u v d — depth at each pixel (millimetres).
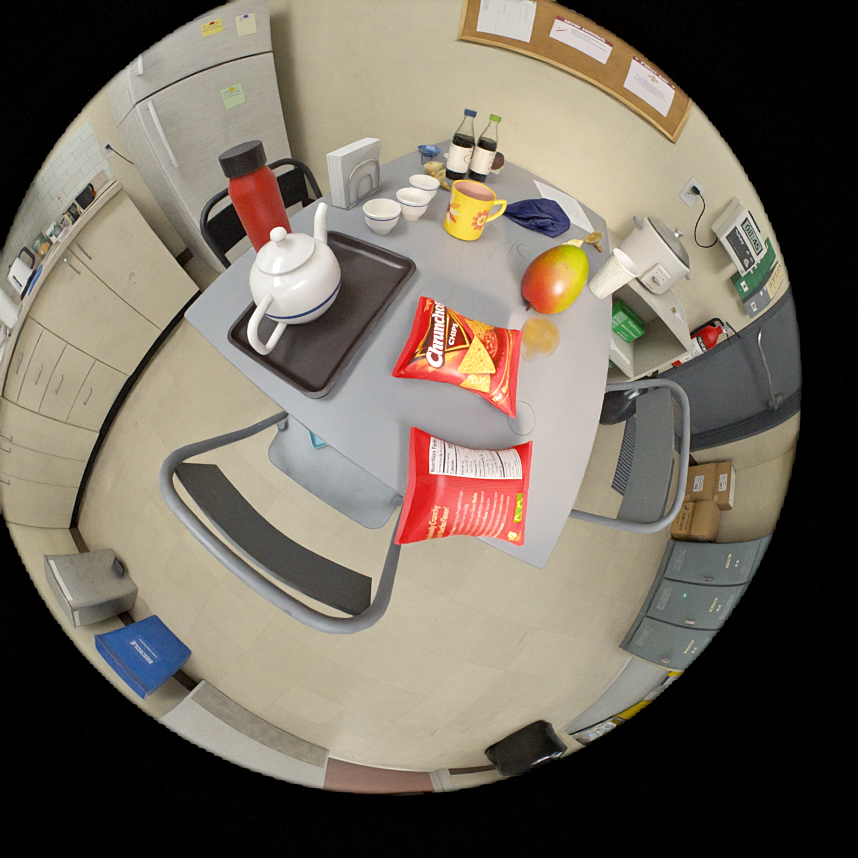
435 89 519
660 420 366
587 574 797
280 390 307
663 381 375
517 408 318
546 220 461
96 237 413
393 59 433
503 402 273
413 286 377
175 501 204
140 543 701
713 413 705
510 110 474
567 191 622
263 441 975
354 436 294
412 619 745
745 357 363
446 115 610
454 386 323
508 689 545
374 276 376
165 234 1040
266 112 630
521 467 240
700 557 441
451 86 483
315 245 267
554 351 355
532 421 312
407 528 229
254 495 891
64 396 504
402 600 778
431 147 585
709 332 453
